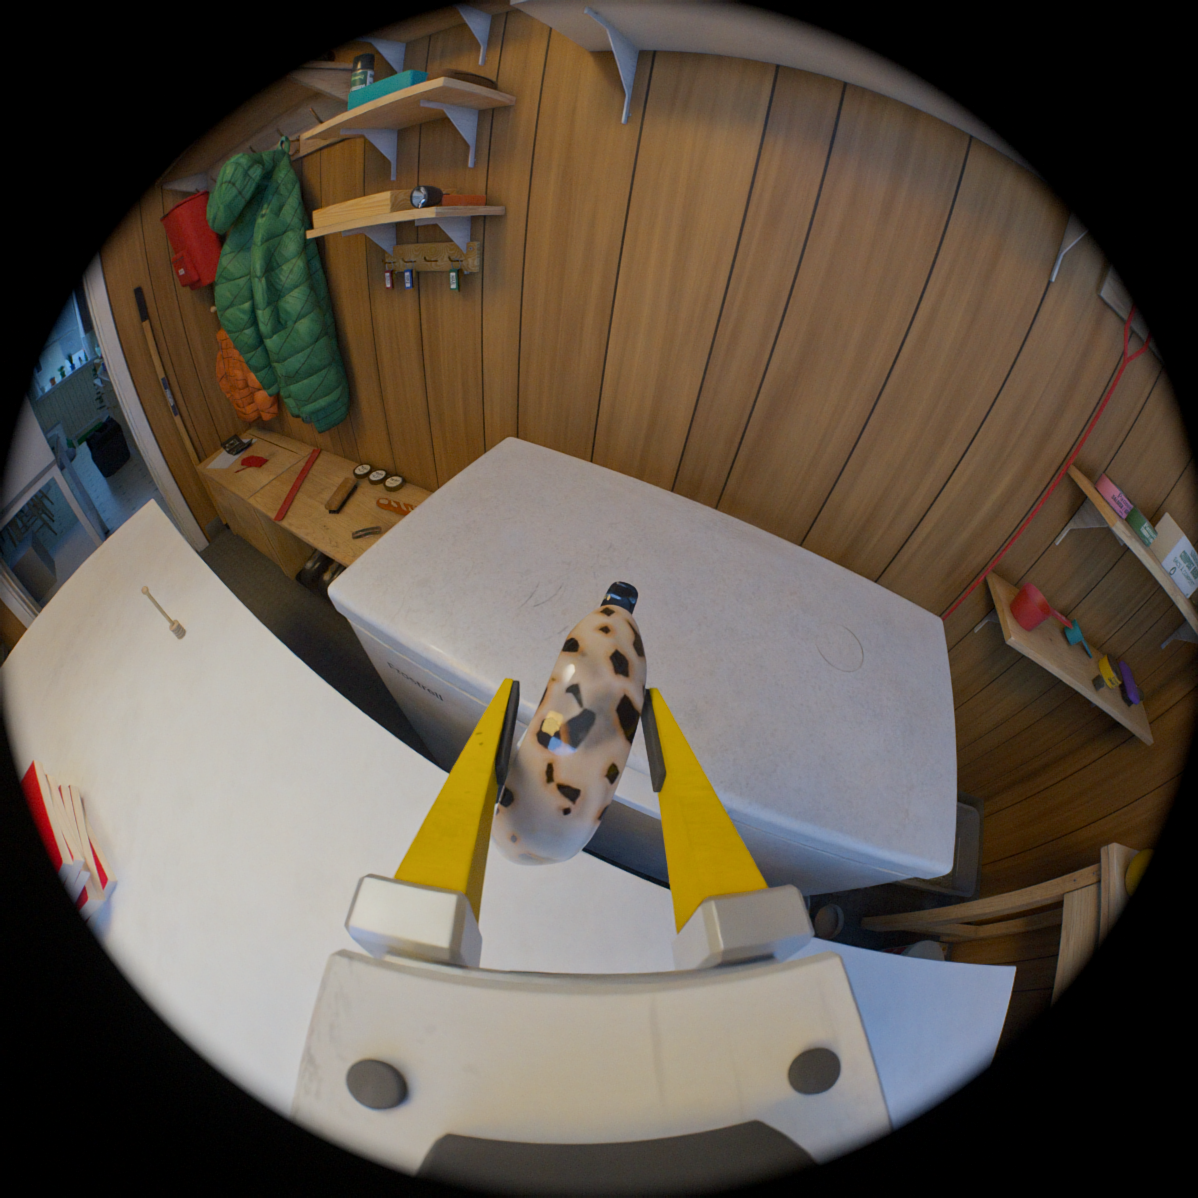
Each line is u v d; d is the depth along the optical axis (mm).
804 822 385
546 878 346
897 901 953
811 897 987
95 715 303
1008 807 944
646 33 219
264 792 338
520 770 96
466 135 448
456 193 572
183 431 1174
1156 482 288
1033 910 575
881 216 363
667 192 477
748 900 54
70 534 1151
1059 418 390
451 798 73
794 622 569
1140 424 268
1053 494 472
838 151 315
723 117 342
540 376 841
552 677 103
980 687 829
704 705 469
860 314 495
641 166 454
